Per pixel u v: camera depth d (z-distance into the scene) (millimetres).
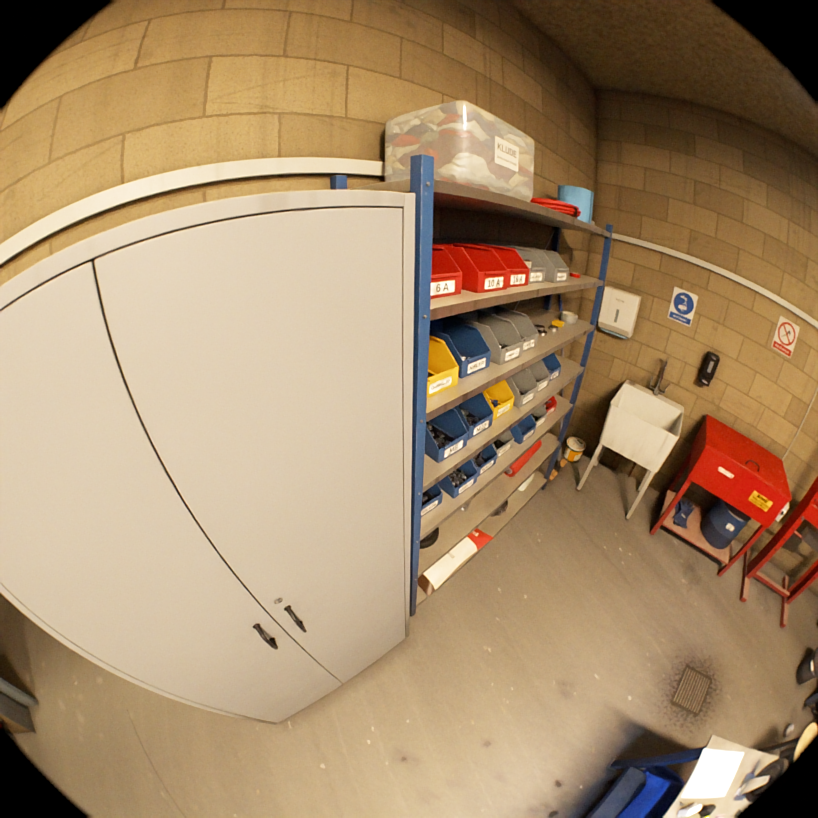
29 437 174
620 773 603
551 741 905
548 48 801
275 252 331
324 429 510
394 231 430
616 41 534
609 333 2242
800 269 751
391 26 452
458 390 949
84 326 201
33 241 229
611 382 2388
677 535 1894
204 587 447
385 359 538
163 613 392
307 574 639
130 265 216
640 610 1460
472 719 1081
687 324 1695
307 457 509
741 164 760
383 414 594
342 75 515
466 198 630
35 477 187
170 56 200
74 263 164
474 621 1569
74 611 243
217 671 548
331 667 996
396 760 894
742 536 1640
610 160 1547
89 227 342
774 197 676
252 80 392
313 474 534
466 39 599
